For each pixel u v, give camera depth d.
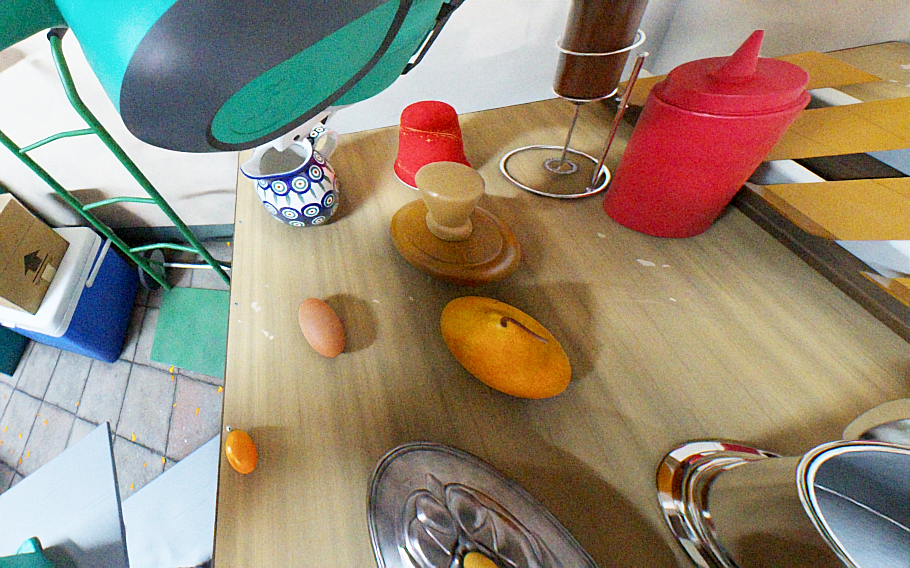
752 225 0.256
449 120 0.343
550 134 0.374
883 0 0.290
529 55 0.545
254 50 0.079
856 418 0.171
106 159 1.142
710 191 0.235
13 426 1.222
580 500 0.213
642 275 0.266
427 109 0.366
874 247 0.208
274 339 0.371
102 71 0.107
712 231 0.264
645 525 0.197
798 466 0.138
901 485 0.146
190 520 0.784
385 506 0.218
